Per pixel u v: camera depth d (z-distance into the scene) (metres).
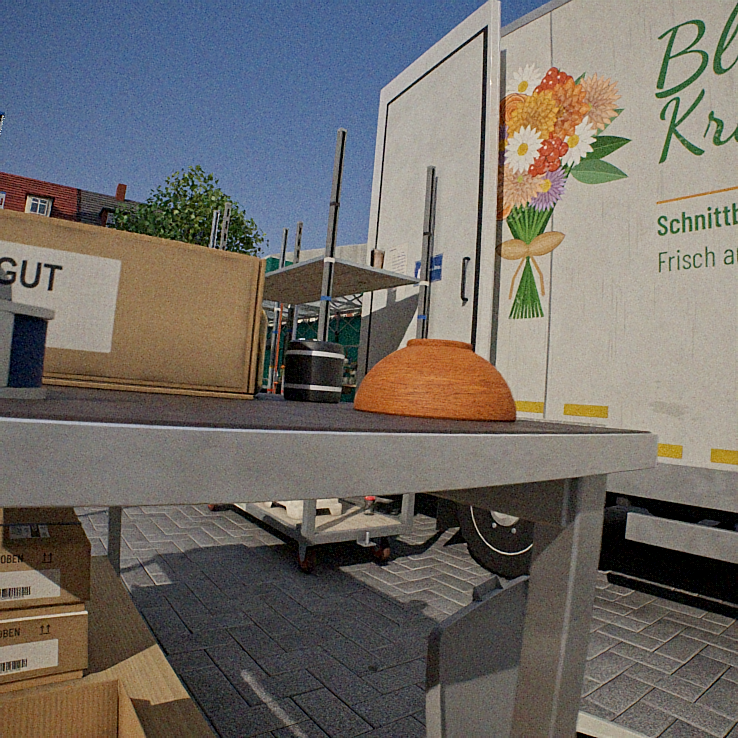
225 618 1.656
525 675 0.339
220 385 0.401
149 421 0.150
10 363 0.176
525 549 2.188
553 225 2.213
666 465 1.726
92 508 2.797
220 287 0.402
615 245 1.971
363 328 3.111
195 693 1.193
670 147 1.806
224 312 0.404
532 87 2.357
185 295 0.386
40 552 0.812
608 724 0.610
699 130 1.718
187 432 0.154
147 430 0.146
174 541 2.424
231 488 0.162
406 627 1.726
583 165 2.110
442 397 0.337
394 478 0.202
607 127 2.027
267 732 1.075
